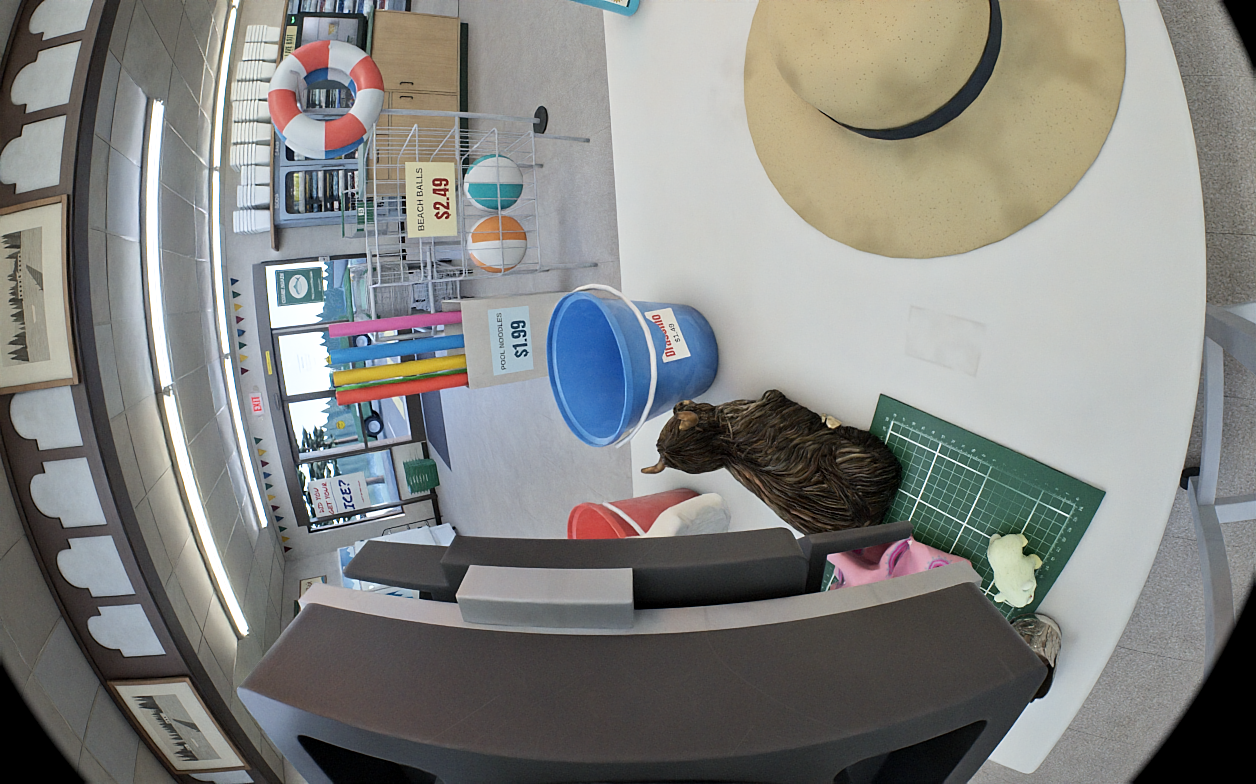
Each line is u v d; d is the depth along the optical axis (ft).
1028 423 0.878
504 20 9.342
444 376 6.492
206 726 5.782
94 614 4.755
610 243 6.728
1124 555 0.612
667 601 0.189
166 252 10.072
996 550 0.848
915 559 1.055
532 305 7.067
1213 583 0.594
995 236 0.911
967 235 0.972
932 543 1.098
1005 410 0.932
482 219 6.363
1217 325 0.891
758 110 1.479
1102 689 1.555
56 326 4.735
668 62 1.845
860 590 0.170
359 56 5.536
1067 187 0.731
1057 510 0.788
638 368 1.529
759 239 1.594
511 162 6.353
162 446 8.420
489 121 10.533
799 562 0.183
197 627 7.250
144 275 8.304
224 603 9.369
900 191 1.097
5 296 3.921
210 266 14.914
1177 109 0.446
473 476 15.620
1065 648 0.698
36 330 4.443
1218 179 1.100
